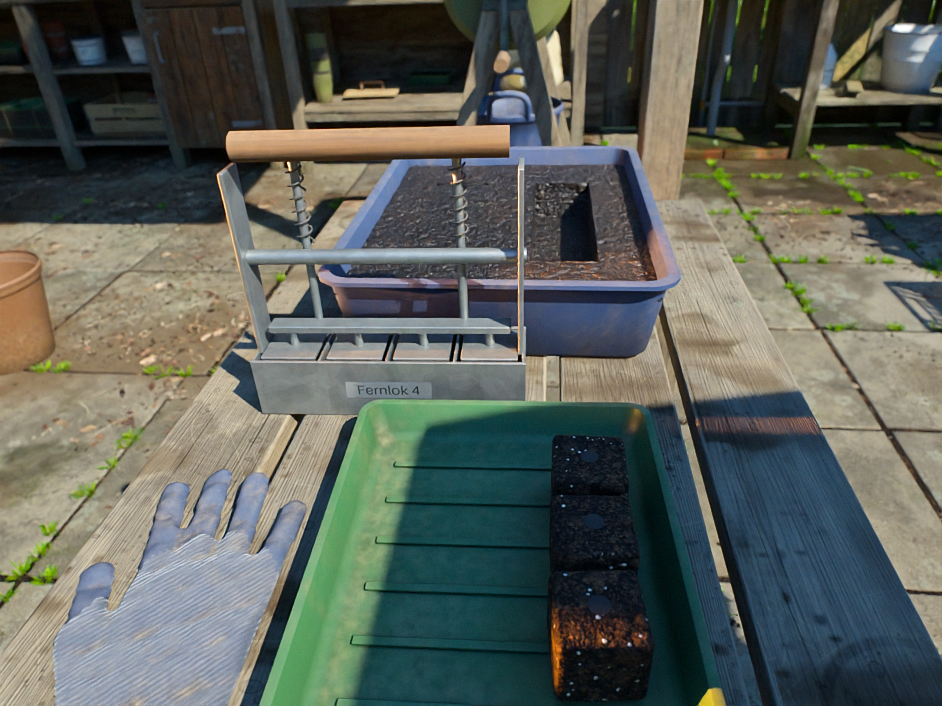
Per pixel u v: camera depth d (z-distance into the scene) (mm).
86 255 2475
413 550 436
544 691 353
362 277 640
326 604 396
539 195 860
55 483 1431
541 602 399
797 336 1808
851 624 381
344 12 3463
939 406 1530
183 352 1866
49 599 419
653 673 359
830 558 421
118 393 1707
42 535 1307
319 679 363
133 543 455
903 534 1223
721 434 524
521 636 381
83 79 3789
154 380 1751
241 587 408
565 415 517
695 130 3485
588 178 859
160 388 1719
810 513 453
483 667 366
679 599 375
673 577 389
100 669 365
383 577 419
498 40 1606
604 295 575
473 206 789
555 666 334
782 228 2423
